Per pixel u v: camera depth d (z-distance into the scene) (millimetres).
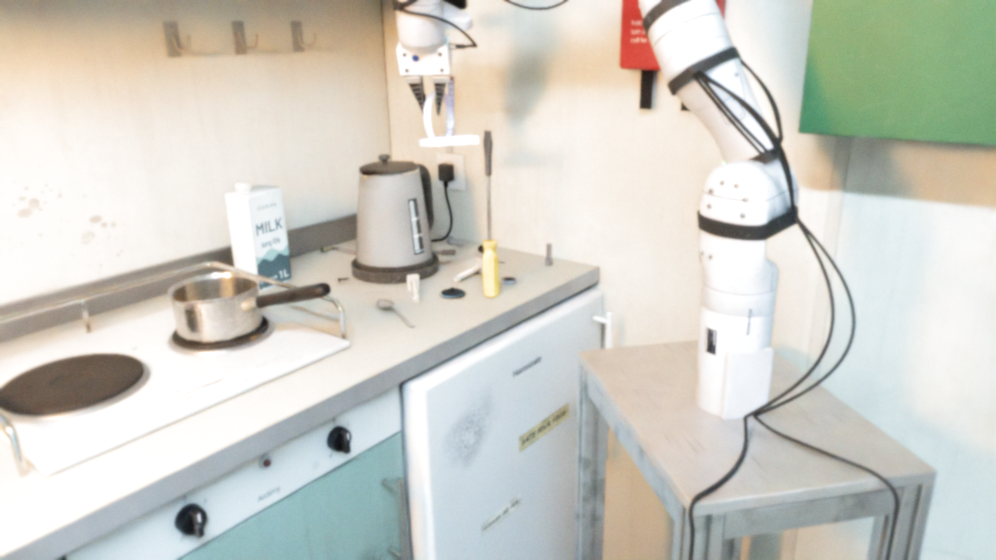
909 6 939
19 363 1095
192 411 953
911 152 1114
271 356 1099
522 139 1561
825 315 1258
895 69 967
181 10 1347
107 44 1258
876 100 991
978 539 1202
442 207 1762
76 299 1196
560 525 1564
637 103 1373
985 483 1173
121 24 1270
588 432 1180
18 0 1144
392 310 1305
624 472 1629
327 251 1670
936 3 920
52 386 997
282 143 1571
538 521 1484
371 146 1769
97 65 1252
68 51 1213
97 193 1292
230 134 1471
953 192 1093
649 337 1494
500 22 1516
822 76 1025
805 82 1041
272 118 1540
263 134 1530
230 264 1510
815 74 1030
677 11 902
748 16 1208
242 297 1126
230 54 1439
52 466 829
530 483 1430
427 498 1188
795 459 869
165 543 869
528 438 1389
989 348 1118
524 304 1327
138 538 841
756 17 1201
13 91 1162
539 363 1372
